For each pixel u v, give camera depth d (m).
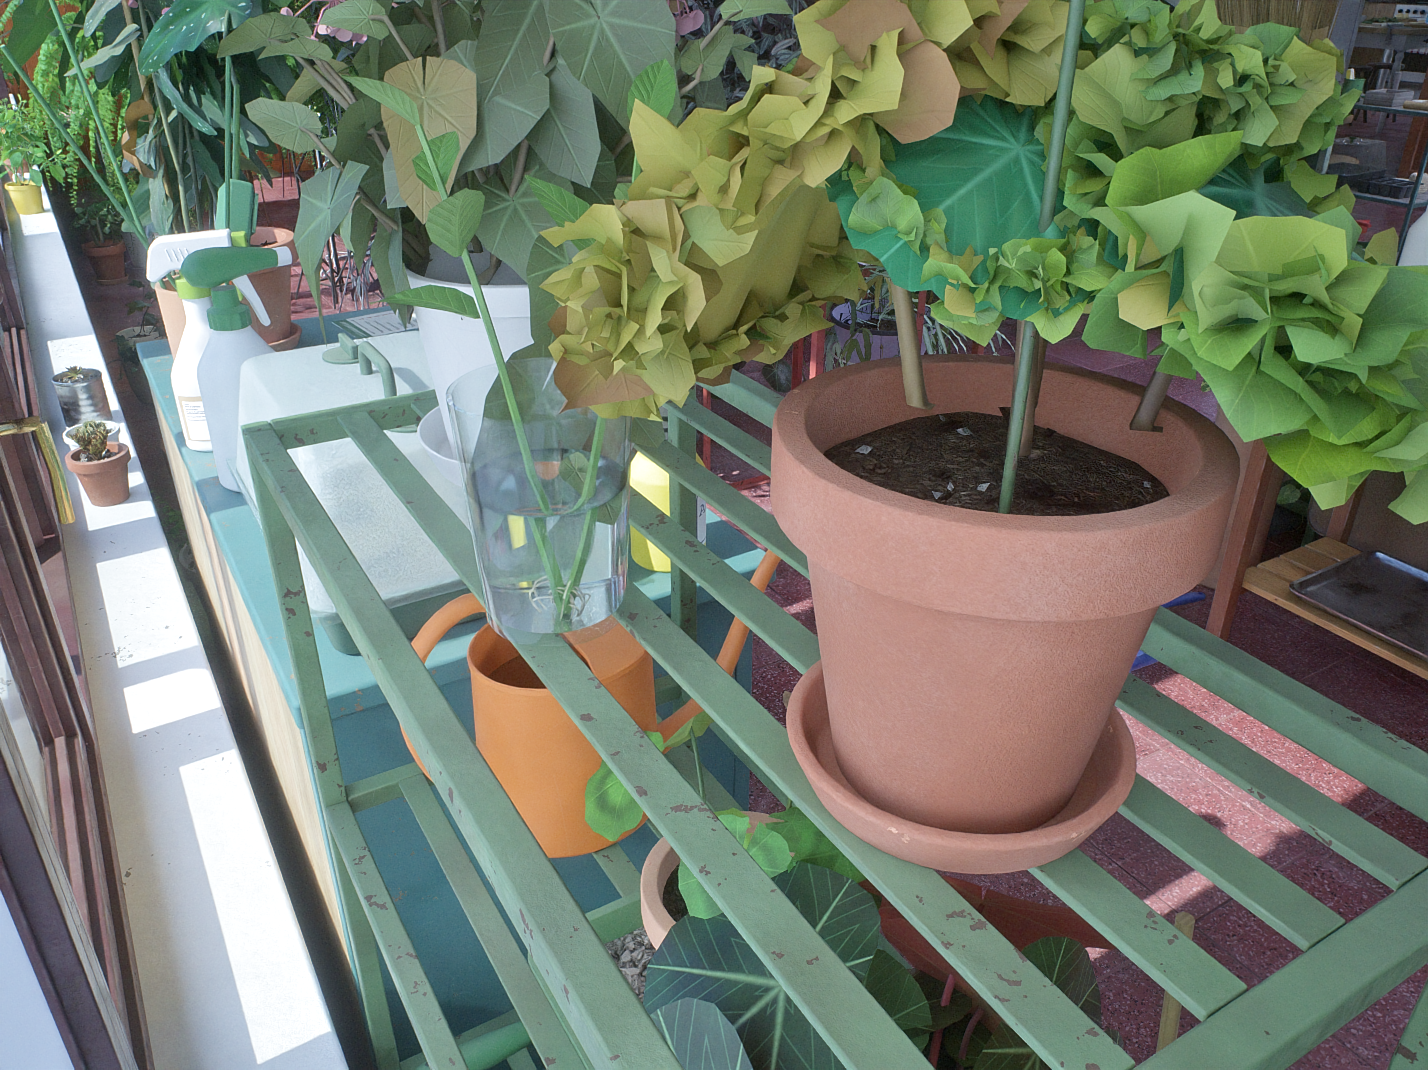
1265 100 0.264
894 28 0.236
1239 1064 0.277
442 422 0.614
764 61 2.394
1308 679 2.265
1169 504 0.273
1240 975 1.612
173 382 1.136
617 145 0.506
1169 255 0.227
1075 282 0.239
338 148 0.504
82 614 1.389
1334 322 0.218
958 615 0.285
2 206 3.378
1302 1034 0.287
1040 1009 0.291
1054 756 0.319
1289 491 2.582
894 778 0.334
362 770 0.849
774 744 0.387
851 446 0.345
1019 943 0.518
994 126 0.265
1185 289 0.234
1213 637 0.448
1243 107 0.263
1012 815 0.332
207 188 2.408
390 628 0.452
